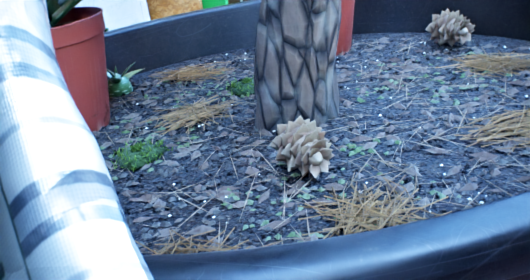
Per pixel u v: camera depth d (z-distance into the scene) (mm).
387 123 657
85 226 194
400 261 308
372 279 308
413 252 310
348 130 667
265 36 654
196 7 2324
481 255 314
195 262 327
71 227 193
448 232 318
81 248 192
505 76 738
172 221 535
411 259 309
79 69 736
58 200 195
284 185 557
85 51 737
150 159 656
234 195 551
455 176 527
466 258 312
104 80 786
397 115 685
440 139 604
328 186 545
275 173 589
